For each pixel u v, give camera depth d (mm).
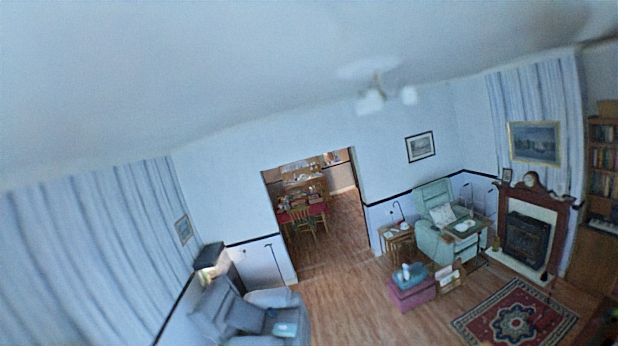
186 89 815
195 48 515
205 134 2634
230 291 2221
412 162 3282
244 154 2937
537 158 1766
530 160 1871
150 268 1697
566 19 525
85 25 226
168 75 612
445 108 3257
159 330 1428
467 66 1924
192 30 422
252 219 3087
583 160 1211
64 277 780
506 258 2213
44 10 139
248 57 717
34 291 541
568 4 388
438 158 3369
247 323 1901
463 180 3523
